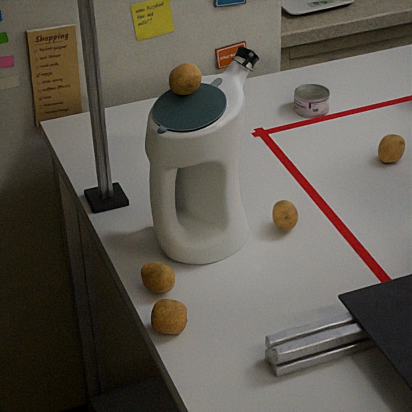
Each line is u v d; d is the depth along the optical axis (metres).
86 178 1.659
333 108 1.833
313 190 1.607
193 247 1.427
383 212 1.550
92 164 1.695
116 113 1.842
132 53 1.877
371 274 1.423
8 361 2.173
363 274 1.423
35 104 1.848
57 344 2.200
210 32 1.916
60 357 2.224
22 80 1.822
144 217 1.559
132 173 1.667
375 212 1.551
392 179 1.628
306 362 1.260
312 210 1.561
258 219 1.545
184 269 1.446
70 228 1.912
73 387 2.289
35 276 2.075
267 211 1.562
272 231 1.517
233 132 1.352
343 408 1.208
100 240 1.515
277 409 1.210
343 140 1.736
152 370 2.355
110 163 1.696
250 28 1.945
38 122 1.871
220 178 1.384
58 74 1.832
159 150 1.340
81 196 1.614
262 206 1.574
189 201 1.434
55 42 1.796
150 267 1.379
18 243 2.014
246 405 1.217
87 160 1.707
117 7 1.814
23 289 2.082
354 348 1.280
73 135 1.779
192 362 1.283
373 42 2.257
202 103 1.354
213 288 1.408
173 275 1.386
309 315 1.353
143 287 1.414
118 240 1.510
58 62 1.819
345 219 1.538
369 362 1.273
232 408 1.214
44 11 1.766
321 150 1.710
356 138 1.740
